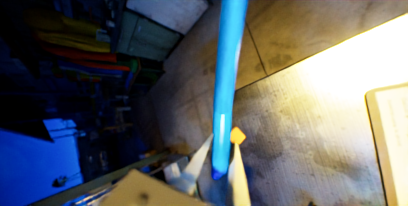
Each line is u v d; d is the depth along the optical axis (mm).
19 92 4344
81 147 8747
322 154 200
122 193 57
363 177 168
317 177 208
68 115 8606
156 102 2607
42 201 1156
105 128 3656
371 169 162
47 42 1277
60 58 1576
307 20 782
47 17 1148
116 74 2218
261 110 267
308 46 800
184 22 1404
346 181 182
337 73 176
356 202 176
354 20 638
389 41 139
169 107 2232
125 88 2526
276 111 246
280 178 254
